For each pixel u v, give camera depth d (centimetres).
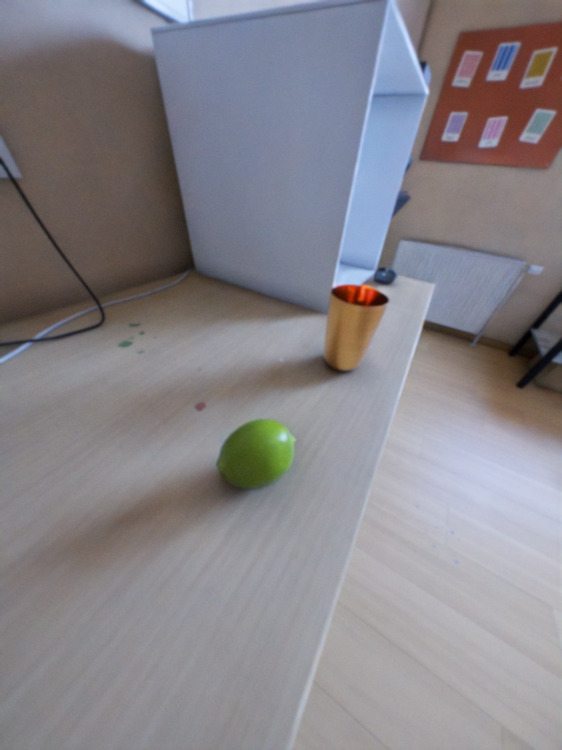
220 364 35.9
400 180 62.5
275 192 43.1
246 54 34.7
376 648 72.6
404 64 40.4
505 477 119.9
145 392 30.4
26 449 23.5
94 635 14.9
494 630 77.8
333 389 33.7
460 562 91.1
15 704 12.8
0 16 30.4
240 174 44.4
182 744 12.3
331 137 35.0
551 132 143.2
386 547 92.8
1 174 34.1
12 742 12.0
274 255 50.0
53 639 14.6
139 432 25.9
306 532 20.0
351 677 68.0
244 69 35.7
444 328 230.4
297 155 38.3
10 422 25.6
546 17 126.1
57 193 40.3
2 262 38.0
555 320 189.0
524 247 175.4
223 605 16.3
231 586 17.1
